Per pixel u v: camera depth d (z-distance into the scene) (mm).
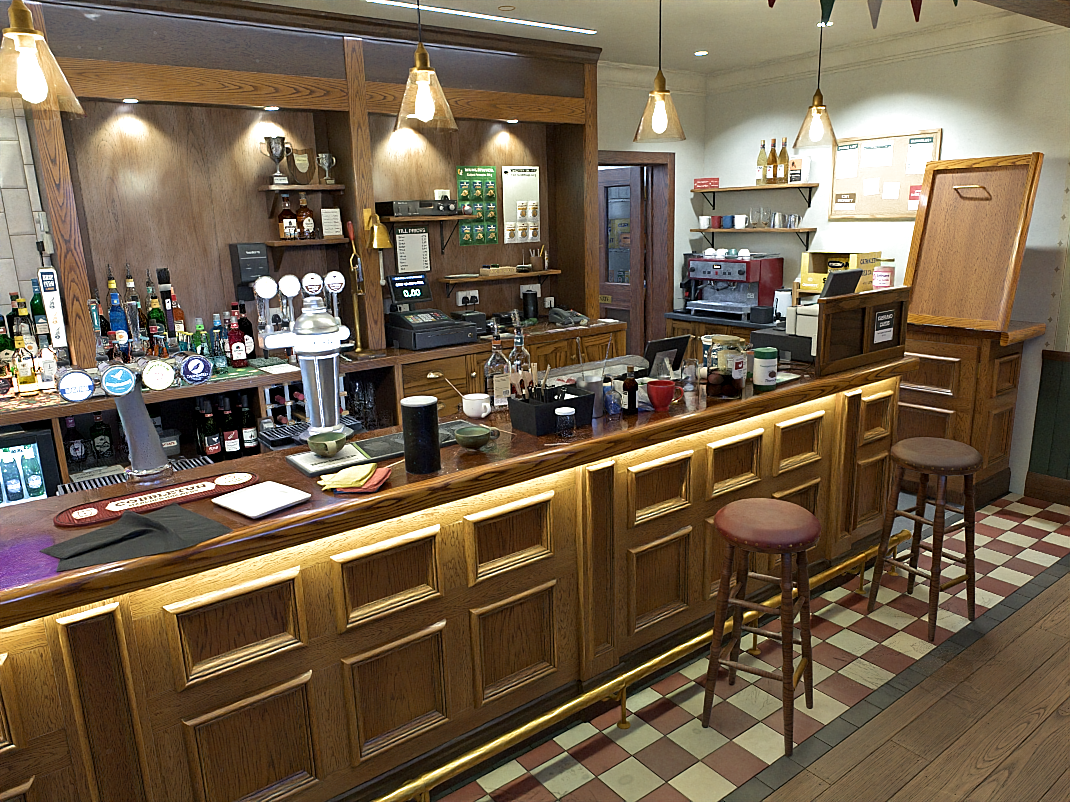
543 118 4617
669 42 4633
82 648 1663
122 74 3285
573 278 5161
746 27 4306
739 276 5447
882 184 4917
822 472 3369
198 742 1863
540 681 2549
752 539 2342
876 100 4871
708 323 5725
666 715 2674
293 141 4070
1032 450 4483
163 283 2255
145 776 1773
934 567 3029
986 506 4400
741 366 2813
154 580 1653
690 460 2789
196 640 1844
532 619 2493
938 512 2997
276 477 2123
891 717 2627
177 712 1835
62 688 1646
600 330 4823
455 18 3908
